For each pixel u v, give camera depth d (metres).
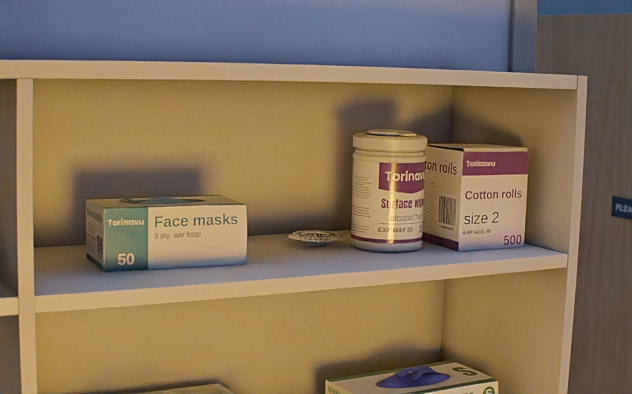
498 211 1.515
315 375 1.675
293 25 1.590
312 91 1.607
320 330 1.669
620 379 3.035
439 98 1.722
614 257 3.046
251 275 1.284
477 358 1.698
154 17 1.481
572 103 1.475
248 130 1.563
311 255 1.433
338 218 1.658
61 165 1.432
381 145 1.448
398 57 1.688
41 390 1.457
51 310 1.138
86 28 1.435
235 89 1.544
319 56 1.618
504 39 1.787
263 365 1.627
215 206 1.325
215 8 1.525
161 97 1.490
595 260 3.118
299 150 1.609
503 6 1.778
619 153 3.012
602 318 3.098
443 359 1.784
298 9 1.590
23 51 1.396
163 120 1.496
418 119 1.707
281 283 1.274
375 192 1.460
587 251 3.147
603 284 3.090
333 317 1.677
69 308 1.148
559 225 1.511
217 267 1.328
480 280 1.685
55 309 1.141
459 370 1.630
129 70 1.147
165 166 1.507
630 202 2.976
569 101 1.481
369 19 1.653
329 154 1.635
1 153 1.170
